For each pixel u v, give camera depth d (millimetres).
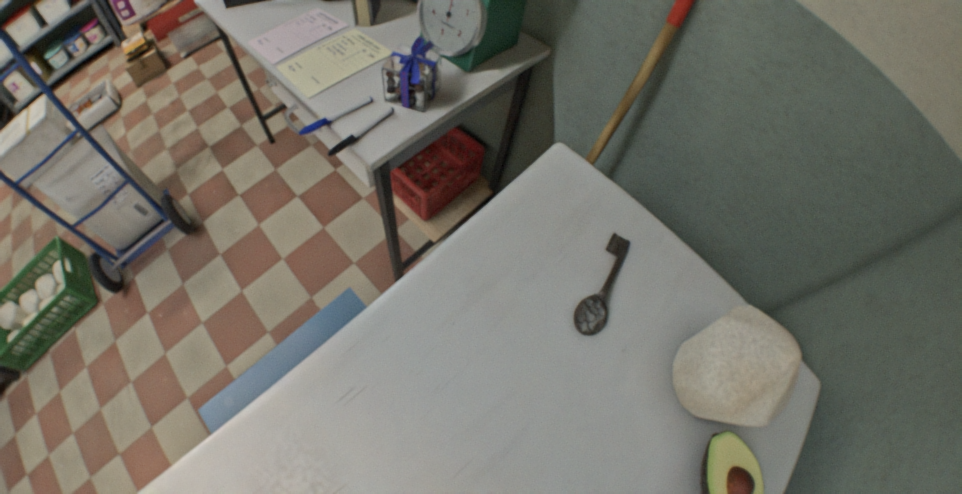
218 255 1270
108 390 959
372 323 334
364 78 652
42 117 1324
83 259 1196
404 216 1372
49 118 1382
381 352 320
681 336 323
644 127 667
